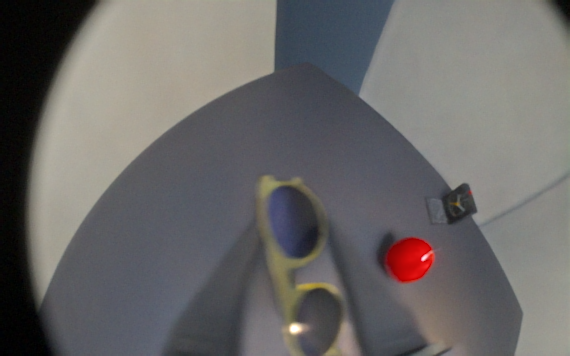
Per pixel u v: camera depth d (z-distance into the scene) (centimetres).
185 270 22.0
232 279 7.1
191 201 25.8
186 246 23.2
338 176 33.9
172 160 27.2
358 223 31.4
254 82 39.8
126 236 19.9
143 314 17.1
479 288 33.0
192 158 28.4
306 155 34.1
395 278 24.9
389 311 6.6
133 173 23.8
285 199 12.4
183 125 30.5
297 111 38.2
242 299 6.7
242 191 28.6
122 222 20.3
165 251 21.8
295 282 25.7
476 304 31.3
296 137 35.2
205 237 24.6
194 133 30.4
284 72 43.9
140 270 19.2
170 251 22.1
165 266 21.1
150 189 24.1
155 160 26.2
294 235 11.9
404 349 5.1
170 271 21.1
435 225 35.7
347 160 35.9
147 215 22.5
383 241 31.3
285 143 34.1
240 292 6.7
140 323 16.3
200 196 26.5
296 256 11.7
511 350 28.6
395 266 24.0
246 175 29.8
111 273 16.6
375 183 35.5
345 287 8.1
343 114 41.2
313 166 33.5
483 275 34.7
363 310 6.6
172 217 23.9
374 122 43.0
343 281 8.5
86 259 14.4
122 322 14.8
